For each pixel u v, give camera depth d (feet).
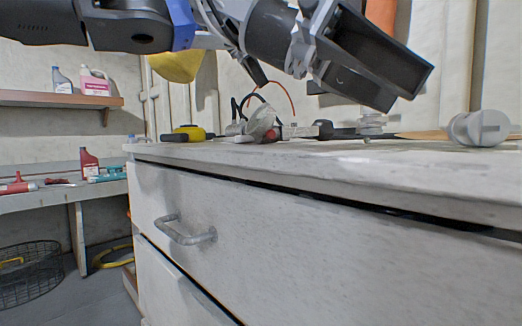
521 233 1.456
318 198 1.171
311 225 0.618
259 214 0.766
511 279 0.356
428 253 0.431
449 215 0.451
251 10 0.707
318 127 1.325
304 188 0.696
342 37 0.601
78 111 6.195
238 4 0.699
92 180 4.774
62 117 5.994
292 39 0.684
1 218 5.414
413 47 2.055
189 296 1.241
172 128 5.870
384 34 0.534
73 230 5.495
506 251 0.359
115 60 6.657
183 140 1.667
